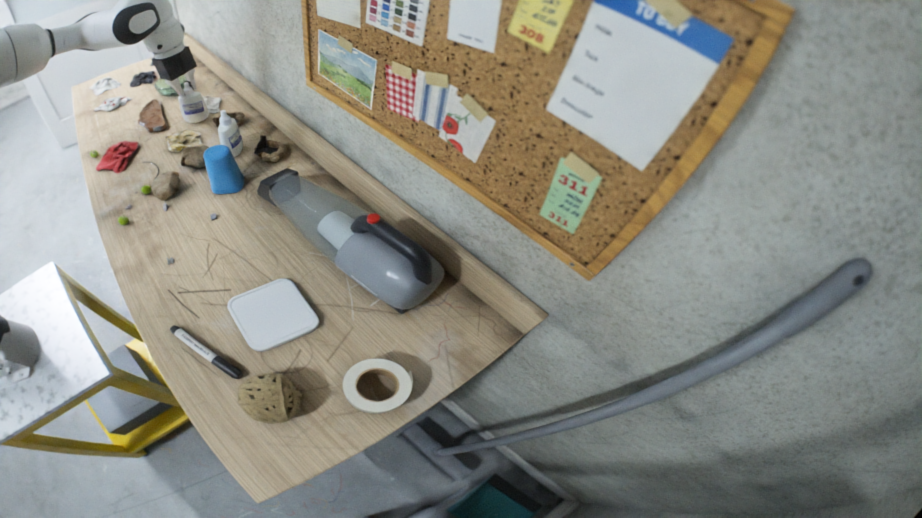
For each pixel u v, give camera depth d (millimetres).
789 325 179
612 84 260
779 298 208
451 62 386
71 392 495
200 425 393
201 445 950
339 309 553
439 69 405
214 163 656
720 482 292
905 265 97
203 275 578
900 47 68
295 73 704
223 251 617
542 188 381
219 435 386
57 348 557
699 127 220
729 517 262
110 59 1880
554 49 286
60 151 2044
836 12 99
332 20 504
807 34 125
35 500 573
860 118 115
